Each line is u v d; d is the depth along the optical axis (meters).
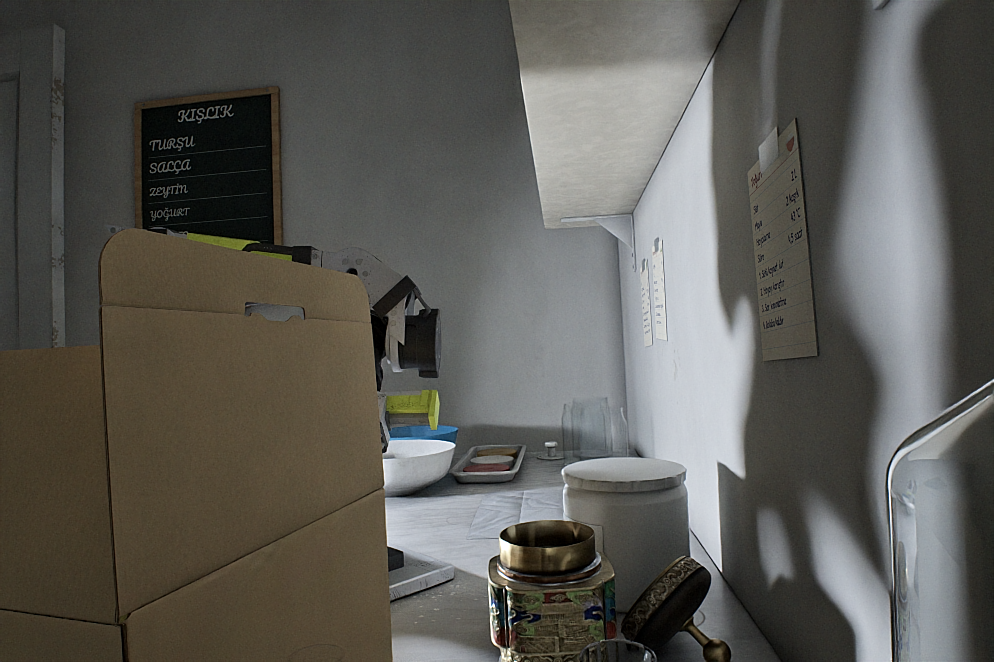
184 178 1.737
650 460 0.642
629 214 1.249
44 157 1.613
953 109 0.228
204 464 0.285
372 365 0.461
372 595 0.428
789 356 0.416
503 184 1.646
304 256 0.639
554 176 0.954
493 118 1.654
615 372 1.598
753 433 0.510
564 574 0.440
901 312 0.275
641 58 0.567
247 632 0.302
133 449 0.248
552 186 1.013
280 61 1.727
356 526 0.413
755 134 0.464
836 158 0.331
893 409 0.286
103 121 1.783
